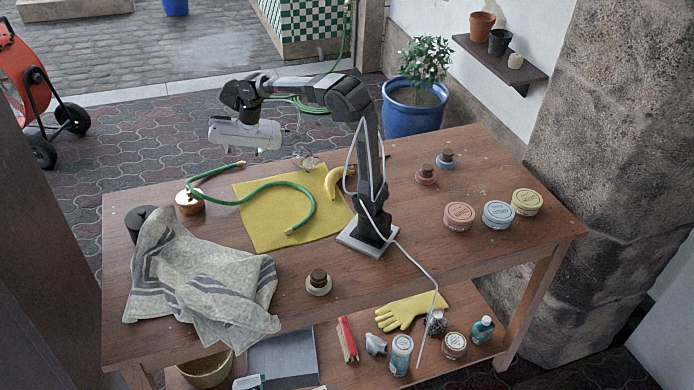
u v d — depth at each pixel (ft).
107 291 3.816
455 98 9.212
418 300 6.305
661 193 4.269
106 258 4.065
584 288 5.202
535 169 5.319
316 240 4.285
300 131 10.164
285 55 12.456
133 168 9.089
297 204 4.628
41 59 12.216
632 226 4.529
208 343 3.504
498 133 8.159
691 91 3.653
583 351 6.268
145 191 4.703
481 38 7.587
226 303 3.630
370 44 11.676
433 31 9.624
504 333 6.036
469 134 5.606
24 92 8.323
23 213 3.104
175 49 12.852
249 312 3.603
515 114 7.764
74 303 3.742
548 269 4.846
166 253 4.066
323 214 4.536
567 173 4.873
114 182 8.779
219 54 12.687
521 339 5.766
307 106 10.799
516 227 4.491
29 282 2.957
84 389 3.537
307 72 12.095
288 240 4.274
